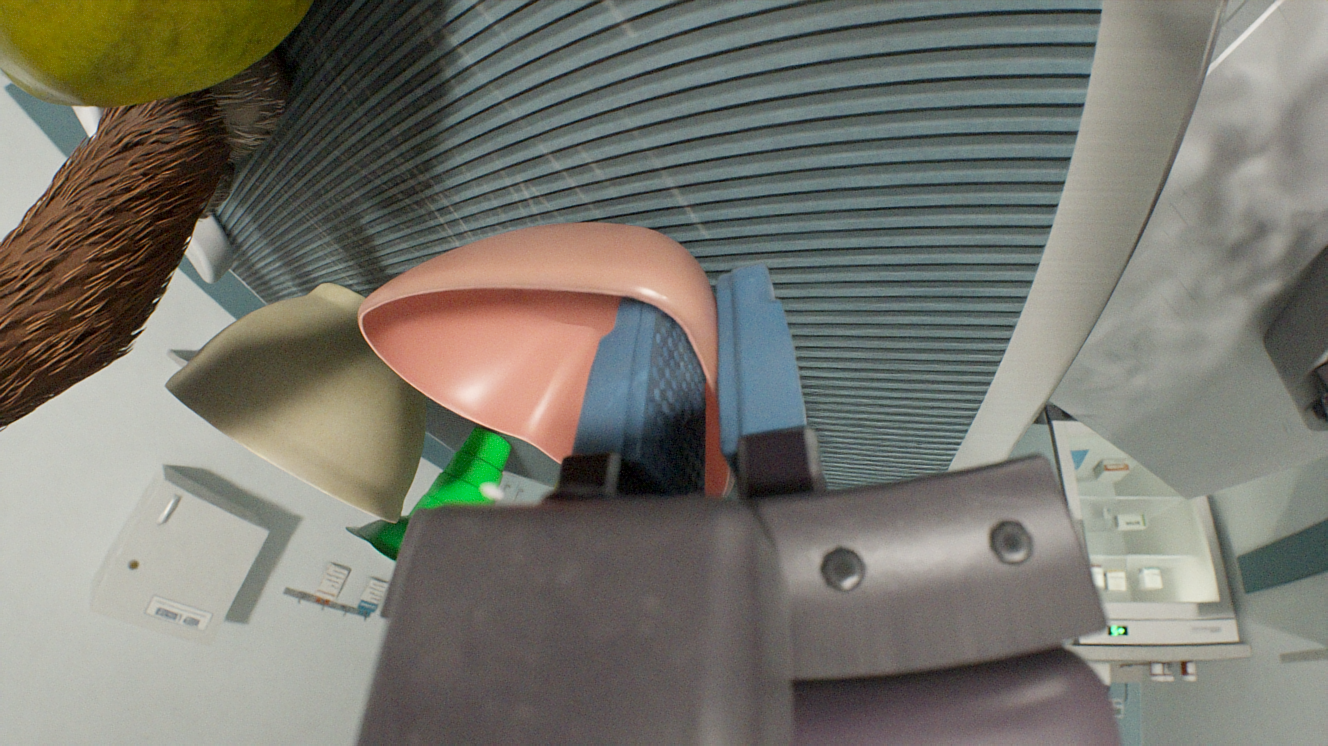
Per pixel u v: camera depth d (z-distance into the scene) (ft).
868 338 0.410
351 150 0.395
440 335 0.497
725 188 0.324
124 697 1.841
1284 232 0.341
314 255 0.636
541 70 0.277
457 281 0.261
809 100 0.246
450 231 0.469
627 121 0.298
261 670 3.233
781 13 0.206
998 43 0.173
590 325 0.502
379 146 0.380
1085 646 2.398
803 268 0.366
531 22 0.247
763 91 0.251
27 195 1.484
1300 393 0.393
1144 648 2.114
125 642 2.022
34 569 1.450
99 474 2.124
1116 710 2.739
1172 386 0.692
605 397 0.240
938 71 0.201
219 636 2.907
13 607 1.209
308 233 0.578
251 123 0.282
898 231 0.302
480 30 0.257
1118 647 2.242
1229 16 0.241
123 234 0.193
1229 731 1.435
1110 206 0.221
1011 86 0.188
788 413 0.192
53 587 1.563
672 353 0.298
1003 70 0.183
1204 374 0.623
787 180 0.301
